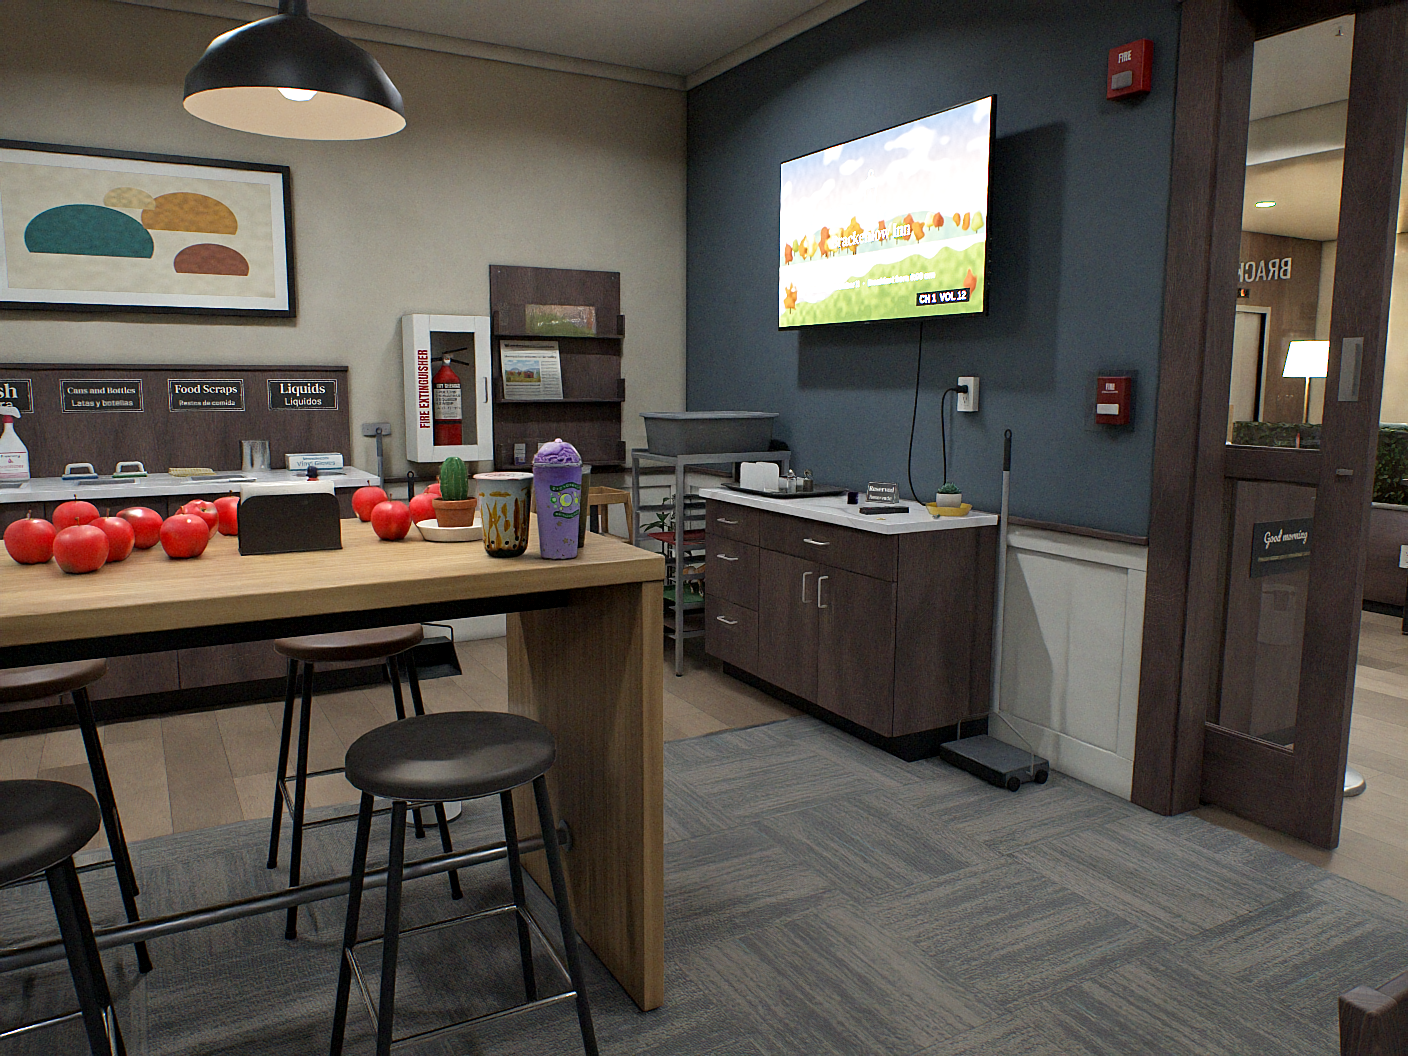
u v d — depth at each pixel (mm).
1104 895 2486
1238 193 2744
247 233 4187
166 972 2140
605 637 2045
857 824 2883
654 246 5127
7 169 3762
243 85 1672
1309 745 2731
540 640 2378
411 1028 1963
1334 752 2673
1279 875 2586
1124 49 2860
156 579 1648
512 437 4866
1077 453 3152
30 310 3875
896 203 3608
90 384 3975
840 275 3914
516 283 4784
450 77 4537
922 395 3748
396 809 1538
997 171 3361
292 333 4345
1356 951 2237
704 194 5023
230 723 3697
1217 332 2770
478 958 2204
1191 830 2848
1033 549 3315
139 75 3955
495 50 4602
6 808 1384
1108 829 2854
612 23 4333
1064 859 2674
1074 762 3220
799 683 3716
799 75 4278
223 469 4251
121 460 4063
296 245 4310
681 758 3382
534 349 4852
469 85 4582
